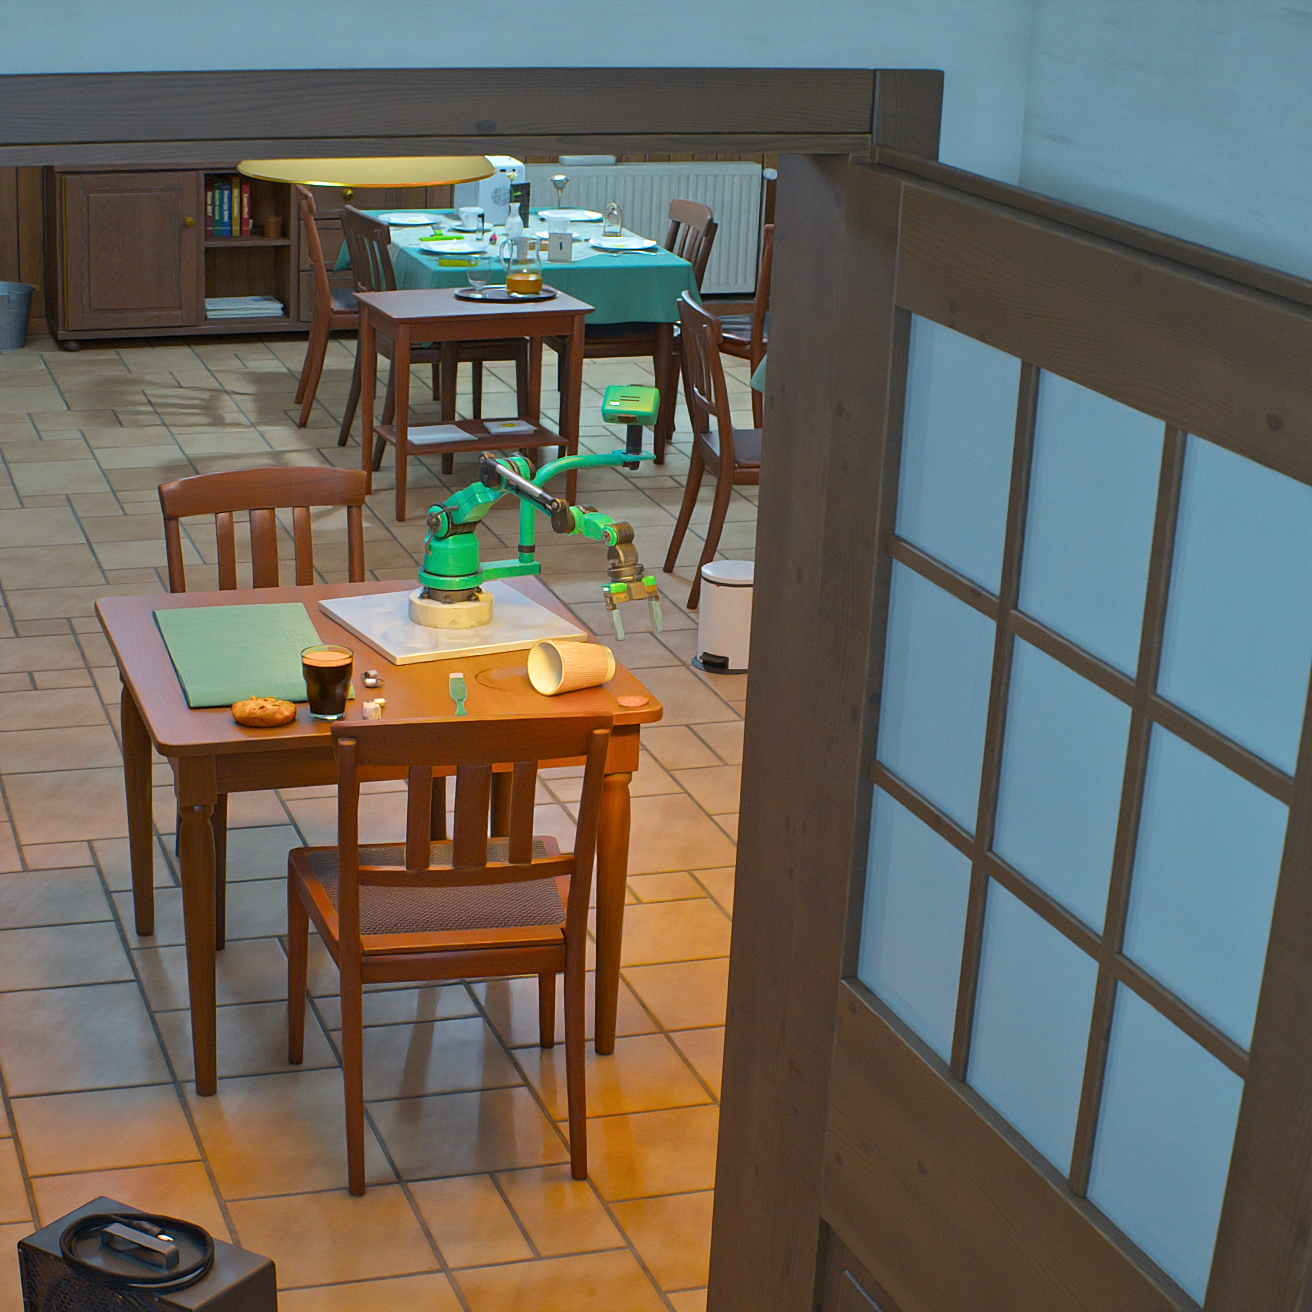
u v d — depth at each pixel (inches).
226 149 85.69
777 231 99.39
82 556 290.98
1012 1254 86.86
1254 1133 72.16
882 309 89.53
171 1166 164.01
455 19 86.94
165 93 84.38
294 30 85.48
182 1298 130.24
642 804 226.22
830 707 96.84
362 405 315.22
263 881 207.63
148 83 84.09
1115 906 79.37
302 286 397.67
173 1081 175.13
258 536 203.55
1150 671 76.27
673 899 207.26
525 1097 174.90
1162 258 74.32
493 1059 180.03
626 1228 159.06
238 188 395.33
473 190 347.59
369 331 311.39
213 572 286.75
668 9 88.98
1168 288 72.45
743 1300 113.21
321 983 190.46
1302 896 69.05
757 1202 110.47
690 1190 163.85
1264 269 69.95
